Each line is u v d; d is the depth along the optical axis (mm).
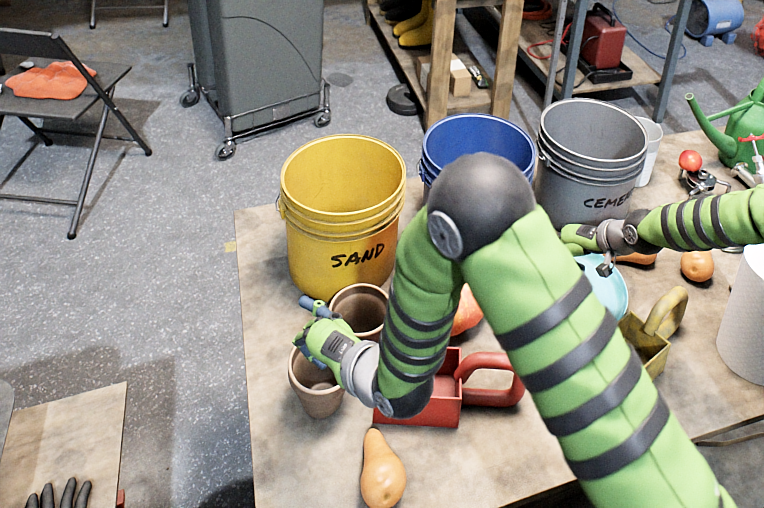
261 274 1411
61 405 1498
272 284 1390
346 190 1524
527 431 1160
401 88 3452
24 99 2496
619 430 549
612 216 1549
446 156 1600
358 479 1074
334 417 1156
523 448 1135
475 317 1286
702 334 1365
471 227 590
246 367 1226
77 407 1495
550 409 570
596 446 551
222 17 2700
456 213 596
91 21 3928
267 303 1348
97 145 2589
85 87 2582
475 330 1326
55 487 1356
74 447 1423
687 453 564
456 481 1082
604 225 1276
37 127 2884
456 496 1063
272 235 1508
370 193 1517
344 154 1487
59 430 1451
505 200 598
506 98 3233
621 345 585
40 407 1492
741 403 1242
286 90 3010
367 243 1311
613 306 1398
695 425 1197
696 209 1087
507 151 1585
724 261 1548
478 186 601
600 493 551
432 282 670
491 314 591
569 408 560
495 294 586
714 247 1077
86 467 1391
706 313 1412
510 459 1118
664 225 1133
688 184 1783
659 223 1143
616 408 554
